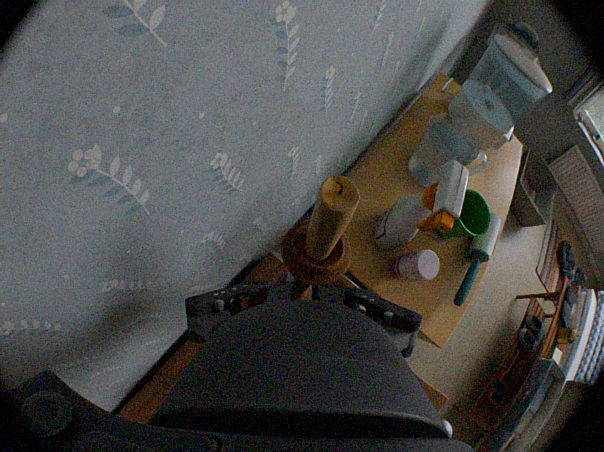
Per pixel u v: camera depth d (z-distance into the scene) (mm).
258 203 223
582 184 877
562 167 1033
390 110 413
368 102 268
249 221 236
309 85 142
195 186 126
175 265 167
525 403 443
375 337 52
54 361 79
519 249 1164
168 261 154
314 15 90
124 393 262
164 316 213
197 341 106
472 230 341
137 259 120
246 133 130
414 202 287
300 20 87
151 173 91
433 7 176
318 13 90
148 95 63
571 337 454
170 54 58
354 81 190
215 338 55
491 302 1079
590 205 858
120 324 142
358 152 447
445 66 686
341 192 83
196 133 98
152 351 252
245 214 215
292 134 177
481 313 1066
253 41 80
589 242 982
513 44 231
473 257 370
